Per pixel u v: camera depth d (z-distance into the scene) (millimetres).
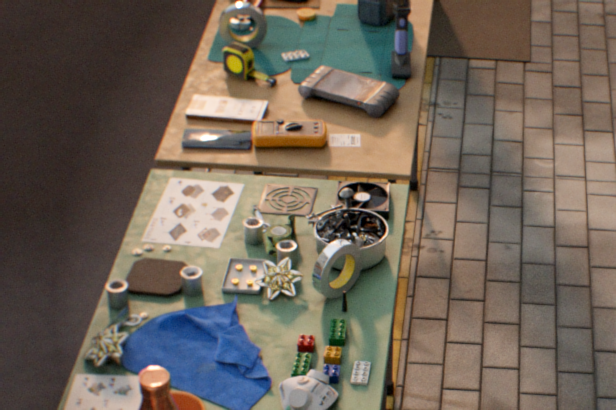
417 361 4196
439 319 4359
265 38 4080
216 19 4159
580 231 4759
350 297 3176
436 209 4814
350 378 2965
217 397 2894
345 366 2994
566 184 4977
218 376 2944
